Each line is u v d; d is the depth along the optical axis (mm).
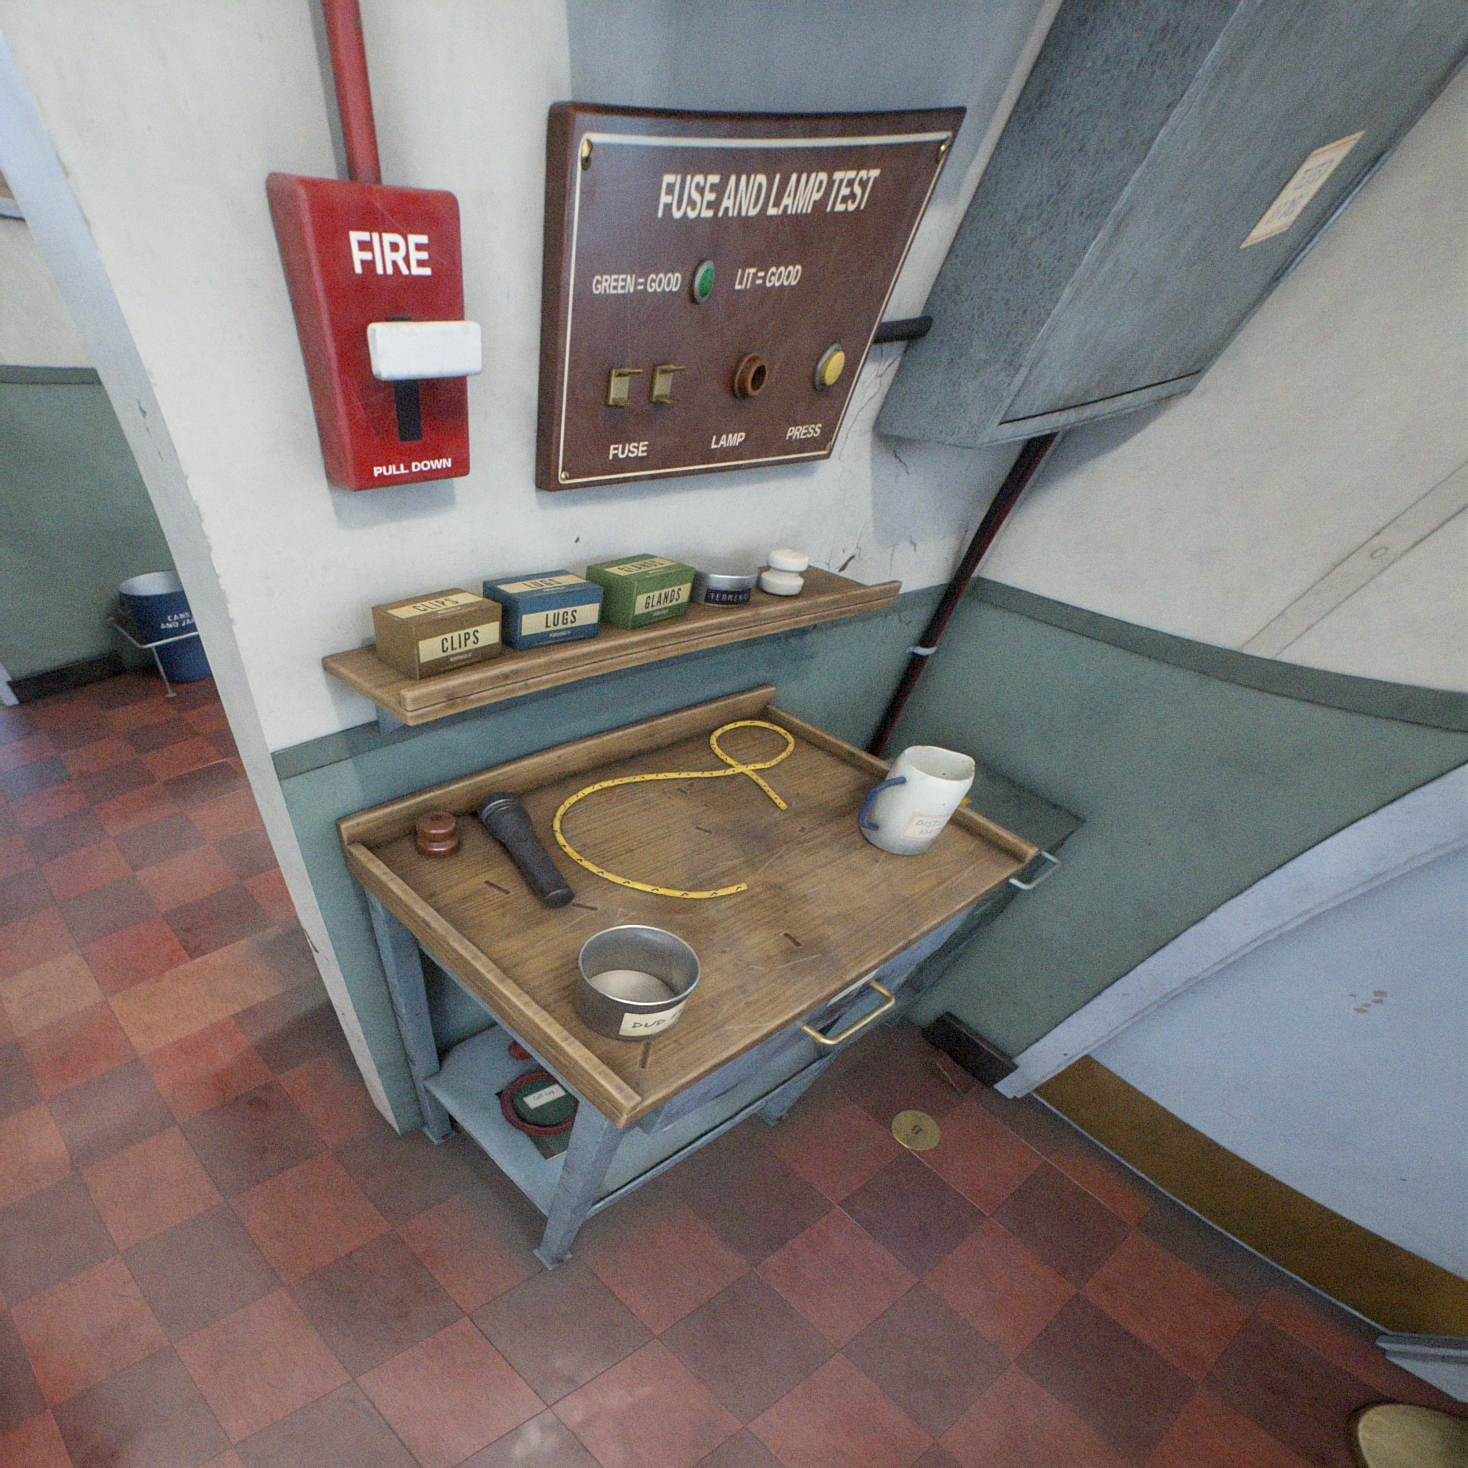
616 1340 1175
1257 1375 1131
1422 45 564
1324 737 792
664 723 822
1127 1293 1214
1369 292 669
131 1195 1316
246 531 423
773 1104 1410
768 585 640
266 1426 1062
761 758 854
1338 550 724
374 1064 1116
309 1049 1548
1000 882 739
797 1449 1053
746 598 614
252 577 450
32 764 2263
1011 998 1362
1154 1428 1074
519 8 344
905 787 674
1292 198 594
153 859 1938
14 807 2103
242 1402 1085
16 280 1831
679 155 392
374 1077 1206
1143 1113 1283
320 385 370
